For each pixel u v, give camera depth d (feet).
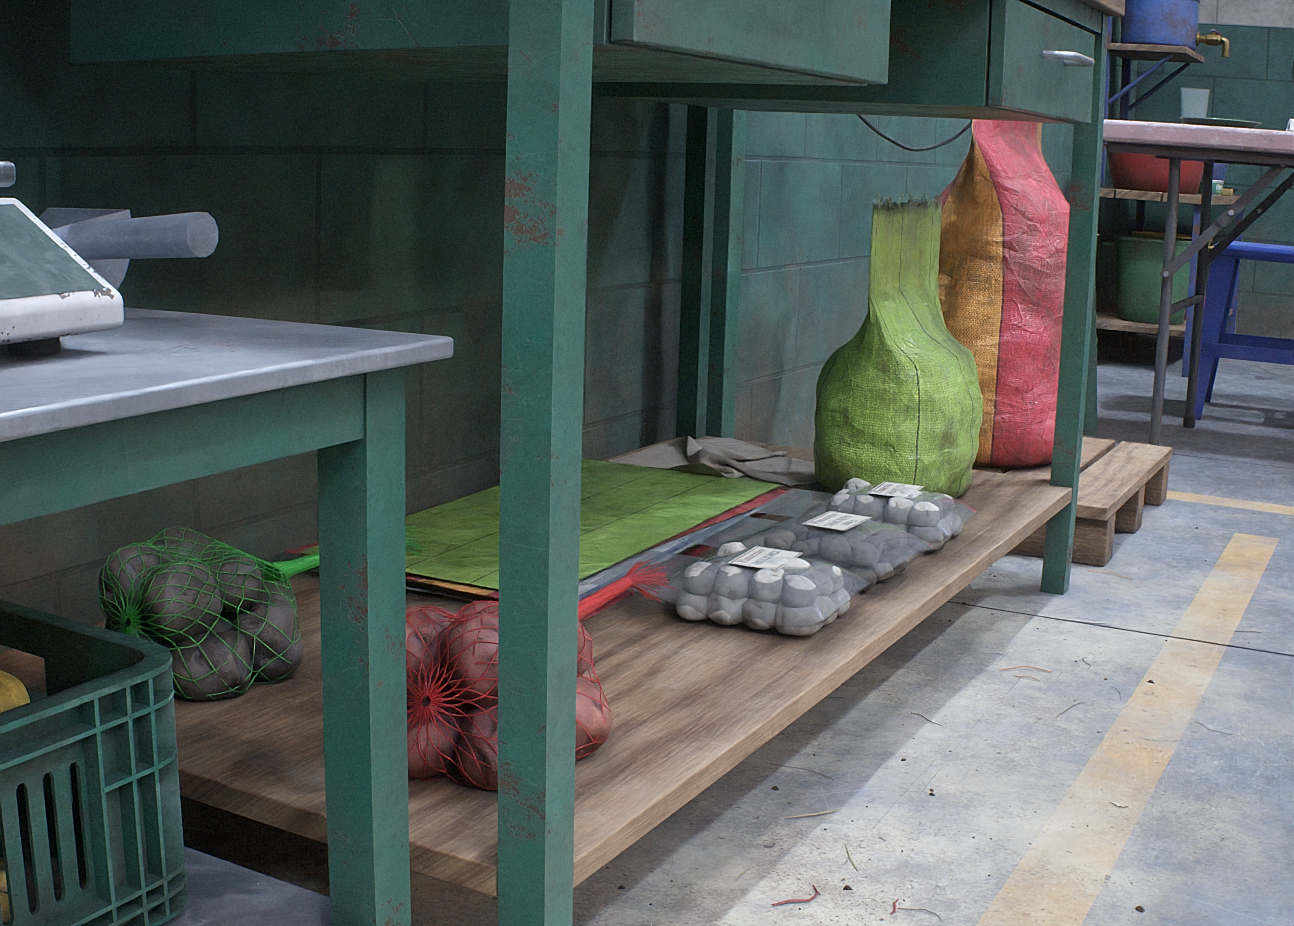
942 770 5.154
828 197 9.983
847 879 4.341
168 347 2.623
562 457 3.004
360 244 5.865
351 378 2.722
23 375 2.278
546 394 2.947
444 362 6.458
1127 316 16.038
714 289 8.256
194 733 3.846
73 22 3.754
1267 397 14.174
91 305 2.463
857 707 5.743
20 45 4.294
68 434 2.153
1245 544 8.404
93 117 4.595
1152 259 15.689
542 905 3.158
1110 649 6.493
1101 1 6.417
